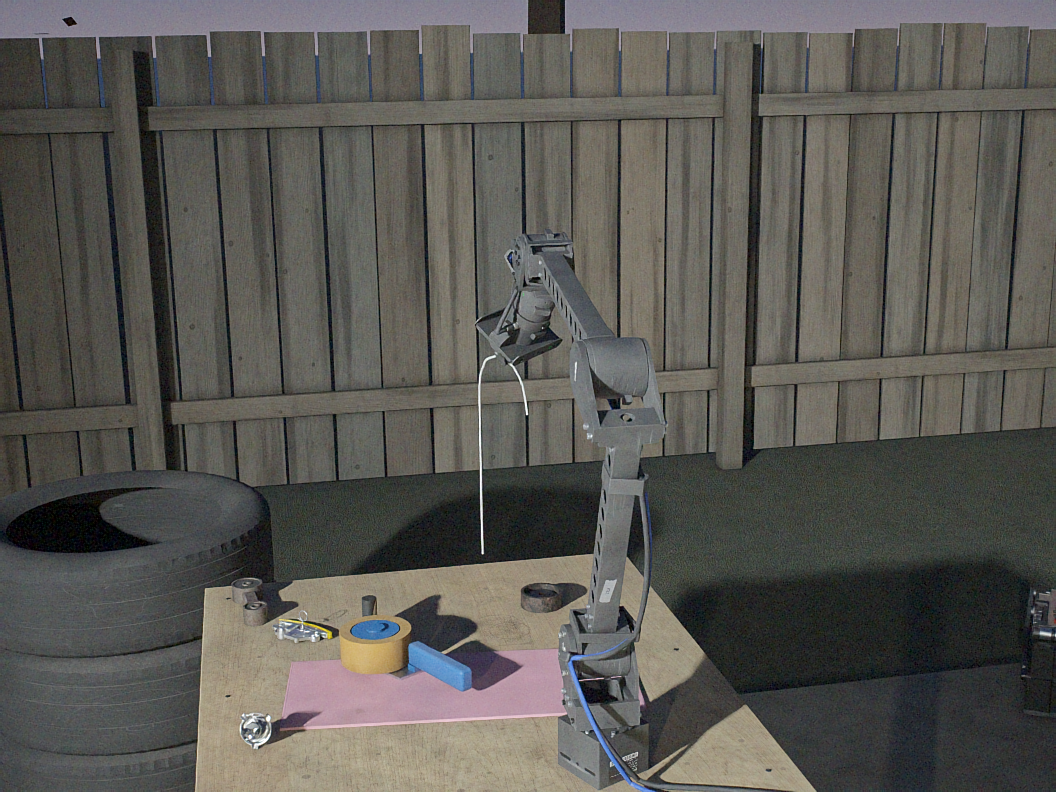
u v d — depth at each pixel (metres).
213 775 1.740
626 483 1.548
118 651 2.542
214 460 5.476
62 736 2.567
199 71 5.120
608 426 1.504
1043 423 6.231
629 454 1.531
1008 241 5.981
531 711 1.889
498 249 5.513
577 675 1.700
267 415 5.432
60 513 3.049
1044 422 6.230
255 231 5.299
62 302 5.209
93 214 5.166
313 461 5.564
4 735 2.647
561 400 5.724
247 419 5.420
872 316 5.930
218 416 5.393
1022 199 5.945
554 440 5.759
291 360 5.451
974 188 5.887
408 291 5.478
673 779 1.714
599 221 5.579
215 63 5.126
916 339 5.999
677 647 2.098
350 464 5.598
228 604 2.292
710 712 1.888
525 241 1.900
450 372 5.598
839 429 6.023
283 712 1.897
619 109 5.439
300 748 1.806
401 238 5.422
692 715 1.880
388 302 5.471
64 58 5.014
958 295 5.991
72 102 5.056
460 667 1.923
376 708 1.904
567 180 5.511
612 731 1.695
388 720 1.869
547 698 1.927
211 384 5.399
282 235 5.330
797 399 5.946
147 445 5.274
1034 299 6.072
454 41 5.290
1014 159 5.895
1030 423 6.216
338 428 5.550
